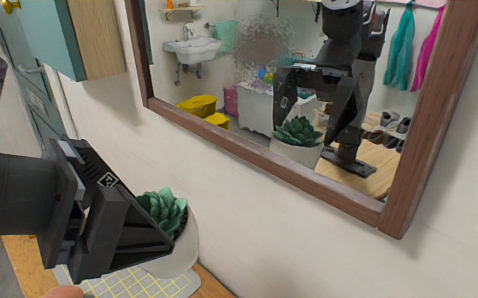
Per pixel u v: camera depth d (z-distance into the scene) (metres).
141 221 0.256
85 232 0.224
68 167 0.225
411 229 0.274
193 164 0.525
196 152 0.502
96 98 0.764
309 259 0.397
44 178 0.220
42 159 0.235
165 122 0.540
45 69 1.030
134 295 0.578
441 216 0.249
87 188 0.308
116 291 0.585
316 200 0.347
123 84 0.610
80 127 0.993
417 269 0.285
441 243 0.258
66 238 0.220
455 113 0.214
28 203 0.209
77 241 0.219
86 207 0.654
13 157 0.218
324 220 0.350
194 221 0.332
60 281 0.603
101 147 0.901
